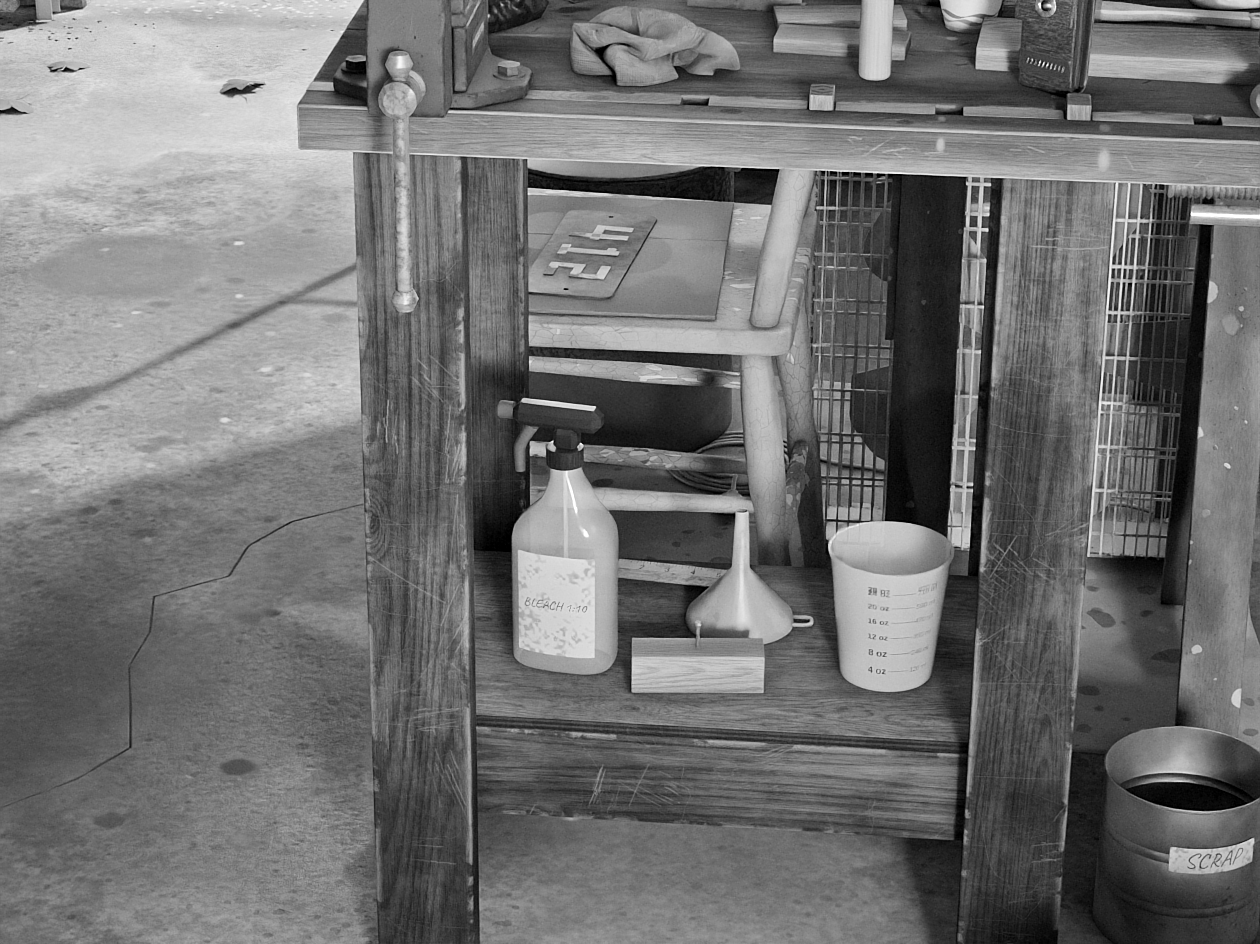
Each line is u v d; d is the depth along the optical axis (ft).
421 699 8.941
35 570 11.821
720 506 10.530
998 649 8.685
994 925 9.064
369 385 8.541
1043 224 8.149
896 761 9.011
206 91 17.160
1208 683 10.475
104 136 16.452
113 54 17.766
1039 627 8.643
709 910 9.714
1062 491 8.463
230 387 13.425
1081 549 8.530
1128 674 11.126
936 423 10.370
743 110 7.969
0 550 11.974
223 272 14.666
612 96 8.068
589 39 8.177
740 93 8.098
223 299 14.354
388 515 8.703
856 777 9.046
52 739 10.653
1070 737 8.779
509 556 10.038
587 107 7.984
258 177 15.882
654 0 8.870
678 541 12.080
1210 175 7.821
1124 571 11.871
